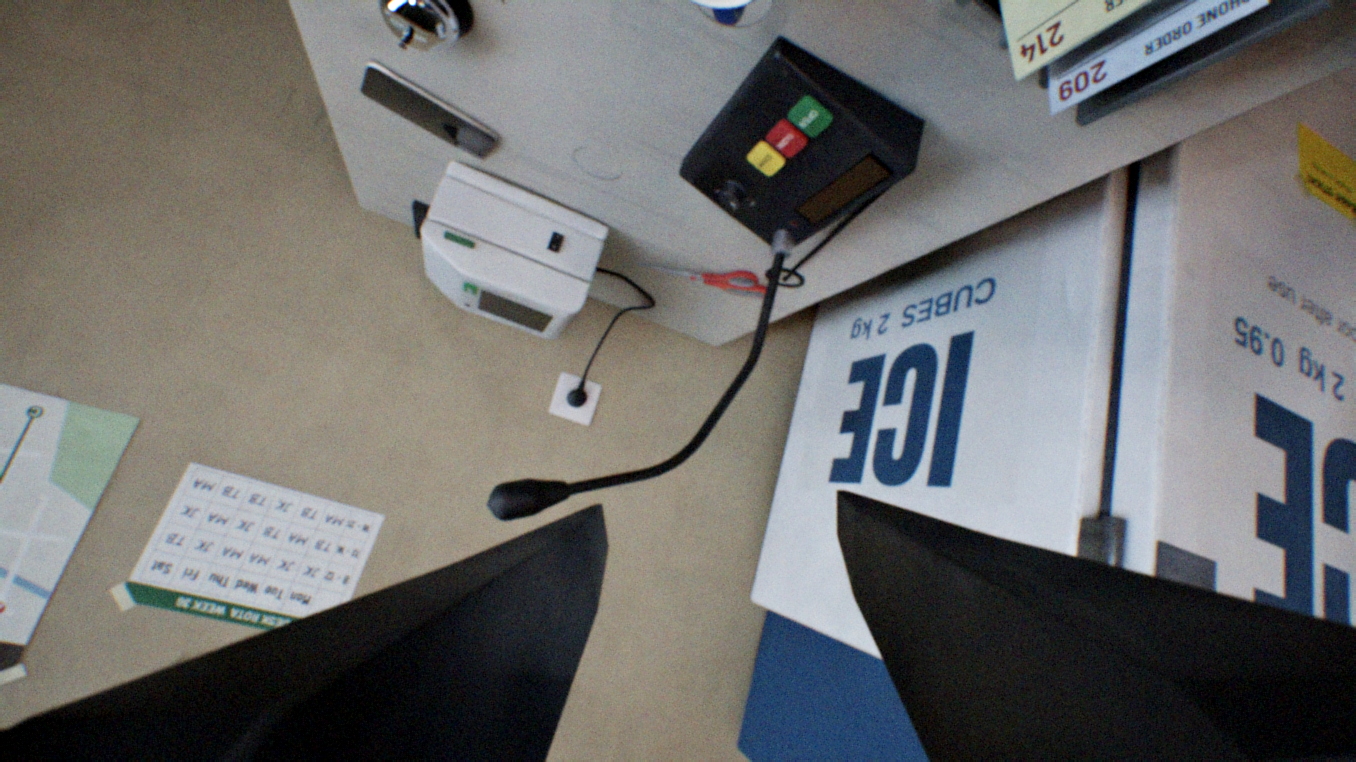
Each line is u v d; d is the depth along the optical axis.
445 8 0.517
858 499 0.105
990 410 0.806
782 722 1.022
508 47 0.573
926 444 0.895
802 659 1.032
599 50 0.545
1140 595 0.054
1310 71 0.390
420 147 0.805
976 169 0.558
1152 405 0.641
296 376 1.011
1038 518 0.688
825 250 0.775
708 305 1.067
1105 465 0.669
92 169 0.954
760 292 0.926
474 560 0.082
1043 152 0.516
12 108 0.929
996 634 0.061
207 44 1.039
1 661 0.830
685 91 0.566
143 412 0.930
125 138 0.976
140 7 1.012
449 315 1.115
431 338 1.098
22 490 0.866
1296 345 0.739
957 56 0.449
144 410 0.931
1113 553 0.606
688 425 1.253
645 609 1.163
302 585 0.968
